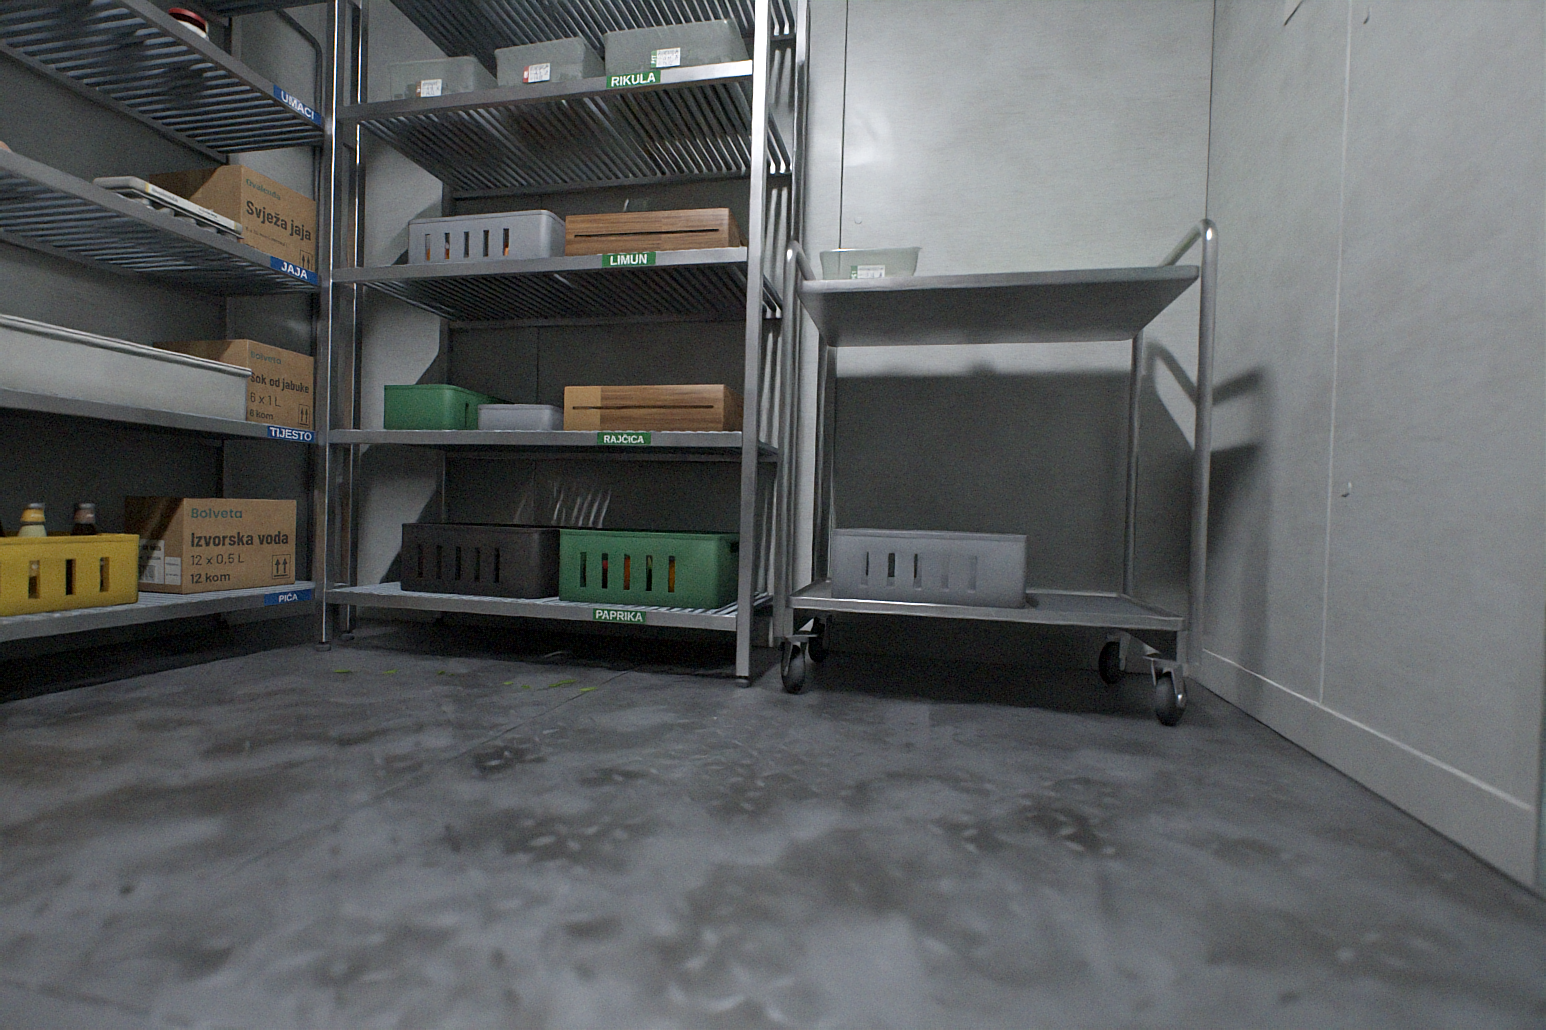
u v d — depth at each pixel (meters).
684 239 1.605
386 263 2.269
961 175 1.885
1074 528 1.832
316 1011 0.525
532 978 0.569
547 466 2.153
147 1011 0.520
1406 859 0.821
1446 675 0.896
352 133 1.899
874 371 1.939
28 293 1.599
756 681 1.592
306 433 1.767
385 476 2.277
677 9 2.052
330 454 1.763
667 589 1.618
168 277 1.821
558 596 1.780
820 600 1.419
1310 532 1.229
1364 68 1.115
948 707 1.421
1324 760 1.152
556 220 1.709
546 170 2.018
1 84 1.542
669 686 1.523
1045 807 0.939
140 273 1.784
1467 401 0.876
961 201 1.885
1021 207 1.853
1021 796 0.974
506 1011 0.531
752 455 1.521
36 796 0.880
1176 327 1.776
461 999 0.542
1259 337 1.450
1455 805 0.865
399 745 1.104
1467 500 0.870
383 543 2.281
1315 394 1.228
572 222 1.653
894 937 0.638
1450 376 0.906
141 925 0.623
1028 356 1.852
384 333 2.273
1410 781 0.947
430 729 1.186
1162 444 1.785
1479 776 0.837
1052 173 1.836
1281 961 0.620
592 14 1.912
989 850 0.812
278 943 0.604
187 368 1.515
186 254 1.634
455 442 1.675
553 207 2.142
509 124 1.793
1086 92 1.817
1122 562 1.808
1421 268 0.968
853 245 1.948
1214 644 1.626
